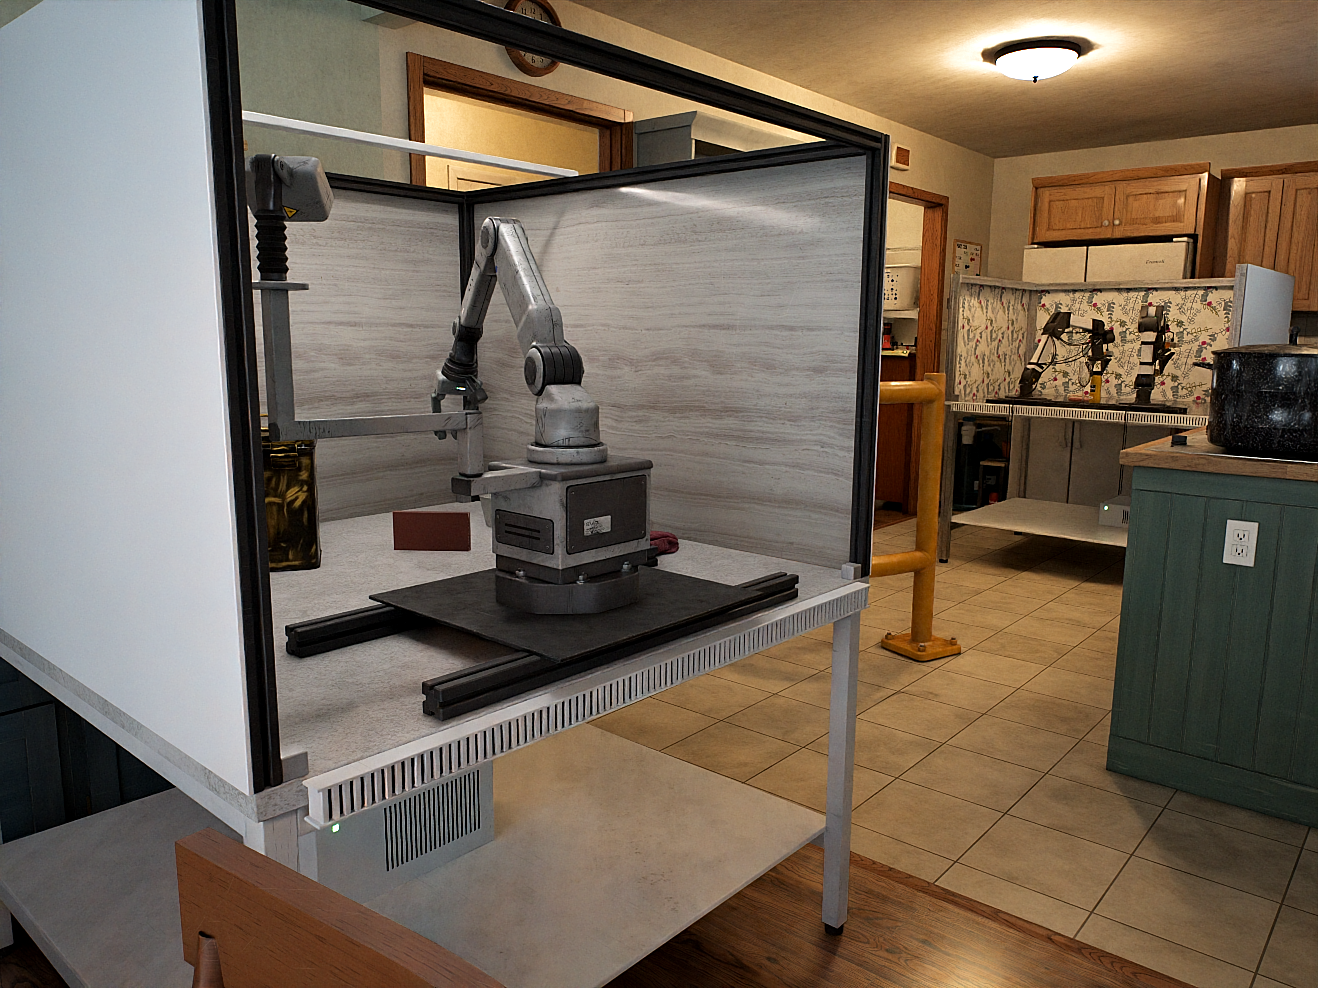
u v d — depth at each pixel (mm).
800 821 1968
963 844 2331
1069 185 5885
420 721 1147
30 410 1263
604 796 2066
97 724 1284
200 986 573
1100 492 5783
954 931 1990
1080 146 6277
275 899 532
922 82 4736
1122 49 4161
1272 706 2455
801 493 1950
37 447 1262
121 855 1815
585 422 1454
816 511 1931
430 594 1525
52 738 2020
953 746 2888
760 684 3383
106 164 1004
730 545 2087
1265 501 2408
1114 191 5708
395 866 1712
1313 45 4076
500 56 3413
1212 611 2518
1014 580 4867
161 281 949
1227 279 5083
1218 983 1838
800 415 1930
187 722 1038
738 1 3611
